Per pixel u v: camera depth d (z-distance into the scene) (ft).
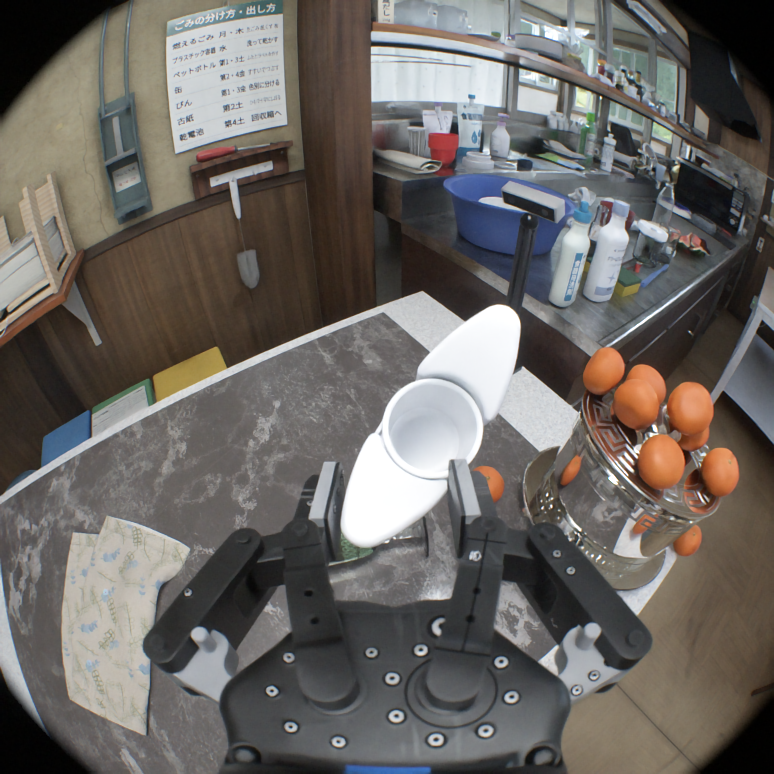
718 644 2.450
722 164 5.624
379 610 0.292
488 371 0.532
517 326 0.515
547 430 1.897
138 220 2.465
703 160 4.496
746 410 4.123
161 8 1.044
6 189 1.253
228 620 0.298
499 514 1.574
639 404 1.005
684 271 2.709
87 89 1.256
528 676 0.215
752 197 5.262
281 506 1.599
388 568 1.416
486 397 0.540
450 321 2.536
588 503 1.196
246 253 3.243
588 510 1.205
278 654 0.242
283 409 1.990
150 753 0.672
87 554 1.298
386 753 0.165
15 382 2.322
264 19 1.710
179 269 3.023
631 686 2.474
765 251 5.710
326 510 0.413
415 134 3.156
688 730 1.697
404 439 0.718
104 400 3.250
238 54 1.888
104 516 1.470
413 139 3.191
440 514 1.583
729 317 7.579
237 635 0.309
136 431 1.863
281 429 1.897
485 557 0.335
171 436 1.848
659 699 2.230
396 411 0.628
